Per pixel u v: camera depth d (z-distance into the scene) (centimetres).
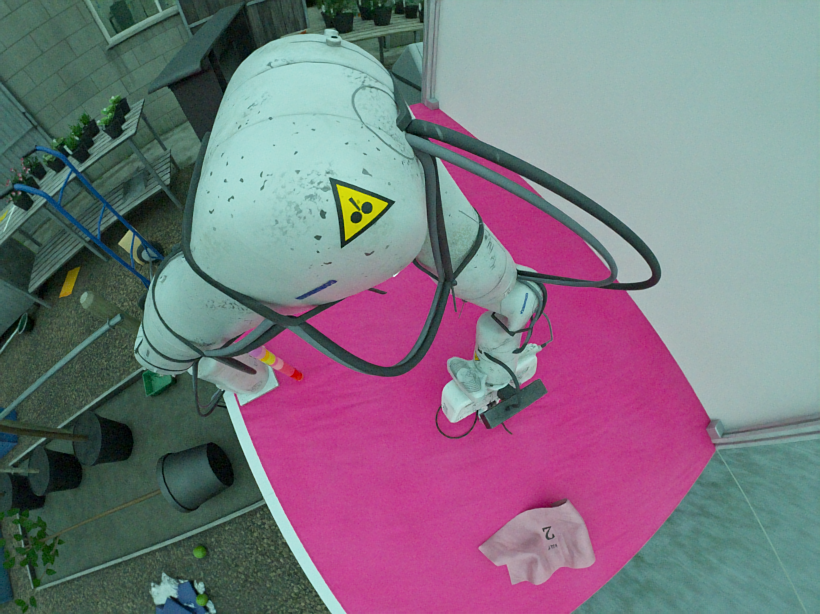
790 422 33.1
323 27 173.7
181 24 163.1
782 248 29.8
